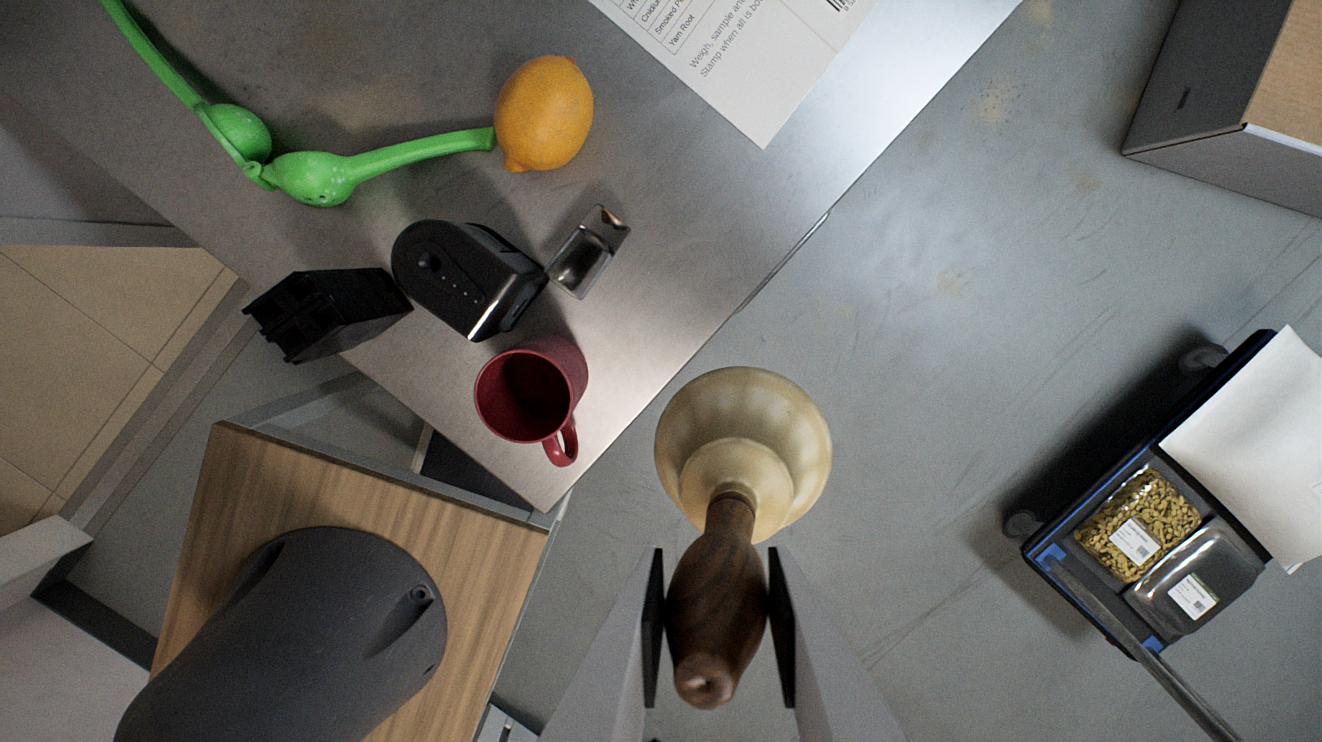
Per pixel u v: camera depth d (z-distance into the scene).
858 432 1.500
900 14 0.514
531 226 0.541
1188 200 1.404
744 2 0.506
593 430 0.584
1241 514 1.316
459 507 0.636
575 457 0.535
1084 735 1.719
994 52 1.321
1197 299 1.455
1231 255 1.435
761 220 0.546
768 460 0.214
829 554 1.569
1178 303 1.456
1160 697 1.699
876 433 1.502
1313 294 1.462
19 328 1.379
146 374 1.411
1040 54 1.325
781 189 0.541
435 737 0.695
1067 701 1.692
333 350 0.488
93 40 0.498
